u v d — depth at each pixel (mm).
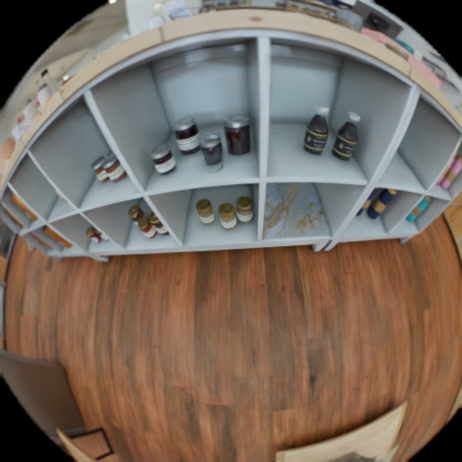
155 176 497
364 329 722
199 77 430
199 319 829
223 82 460
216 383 669
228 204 738
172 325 816
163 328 808
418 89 116
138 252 865
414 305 714
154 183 481
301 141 540
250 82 378
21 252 1192
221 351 749
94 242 857
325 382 621
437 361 434
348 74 325
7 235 1199
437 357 453
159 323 821
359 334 715
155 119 475
